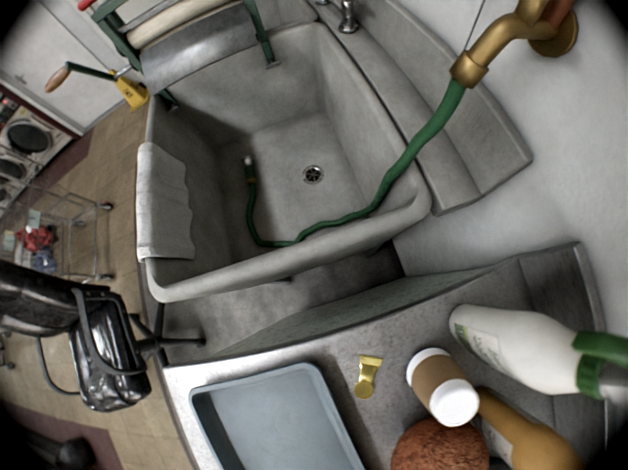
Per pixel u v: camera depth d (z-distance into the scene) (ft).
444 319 0.881
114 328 2.366
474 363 0.807
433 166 1.127
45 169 6.502
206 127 2.292
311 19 1.628
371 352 0.890
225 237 2.245
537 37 0.381
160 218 1.370
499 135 0.770
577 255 0.540
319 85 2.248
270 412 0.857
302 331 1.441
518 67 0.582
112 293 2.546
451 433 0.548
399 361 0.864
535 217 0.777
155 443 3.320
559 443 0.303
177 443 3.304
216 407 0.885
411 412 0.792
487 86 0.783
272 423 0.842
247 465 0.785
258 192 2.428
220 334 3.846
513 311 0.527
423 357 0.772
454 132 1.076
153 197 1.343
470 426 0.573
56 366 4.072
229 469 0.736
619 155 0.340
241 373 0.929
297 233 2.259
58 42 3.267
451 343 0.849
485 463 0.433
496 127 0.769
